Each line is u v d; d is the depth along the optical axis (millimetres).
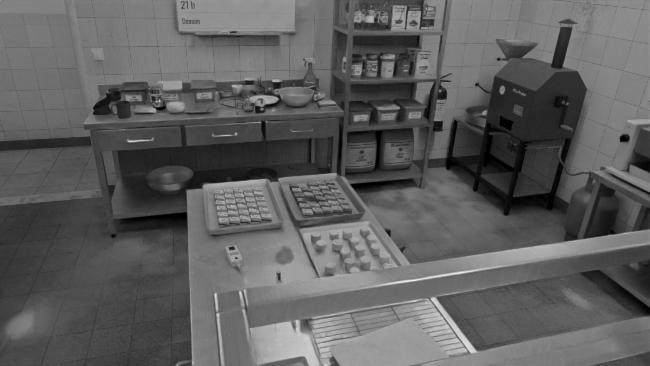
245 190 2021
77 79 4477
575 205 3224
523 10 4041
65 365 2205
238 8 3421
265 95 3461
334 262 1600
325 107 3322
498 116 3680
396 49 3919
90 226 3344
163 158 3765
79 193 3801
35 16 4165
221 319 358
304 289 394
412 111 3789
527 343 495
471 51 4122
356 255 1635
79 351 2286
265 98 3440
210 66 3560
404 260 1628
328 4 3606
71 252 3044
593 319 2629
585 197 3172
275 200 1942
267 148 3979
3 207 3549
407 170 4095
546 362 498
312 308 392
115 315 2524
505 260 444
